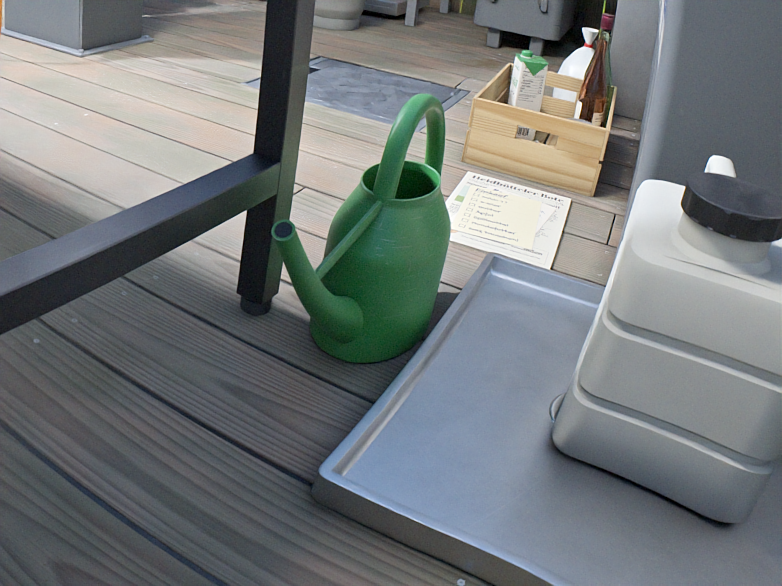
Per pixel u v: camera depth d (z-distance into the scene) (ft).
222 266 3.185
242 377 2.412
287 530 1.691
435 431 1.985
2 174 4.132
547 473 1.678
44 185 4.006
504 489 1.658
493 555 1.350
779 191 2.024
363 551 1.570
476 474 1.751
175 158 4.438
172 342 2.627
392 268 2.334
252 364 2.484
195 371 2.452
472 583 1.377
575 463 1.688
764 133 2.048
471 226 3.444
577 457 1.690
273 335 2.659
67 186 4.003
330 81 6.228
